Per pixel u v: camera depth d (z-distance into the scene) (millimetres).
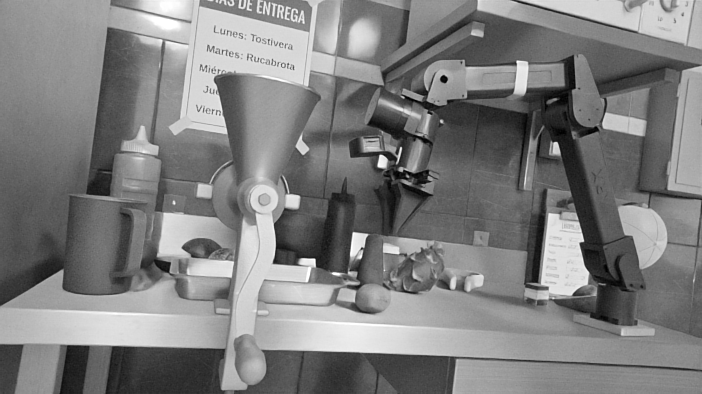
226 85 619
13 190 640
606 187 846
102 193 1090
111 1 1090
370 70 1262
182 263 823
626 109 1495
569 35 891
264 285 709
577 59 813
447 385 733
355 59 1250
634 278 842
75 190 957
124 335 589
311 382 1232
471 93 793
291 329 646
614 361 797
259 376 484
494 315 859
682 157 1430
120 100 1097
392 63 1184
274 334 640
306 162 1218
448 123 1328
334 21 1233
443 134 1325
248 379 480
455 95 781
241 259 626
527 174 1369
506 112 1379
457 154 1338
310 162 1221
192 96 1137
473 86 792
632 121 1502
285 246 978
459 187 1341
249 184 610
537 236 1414
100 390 1033
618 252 846
